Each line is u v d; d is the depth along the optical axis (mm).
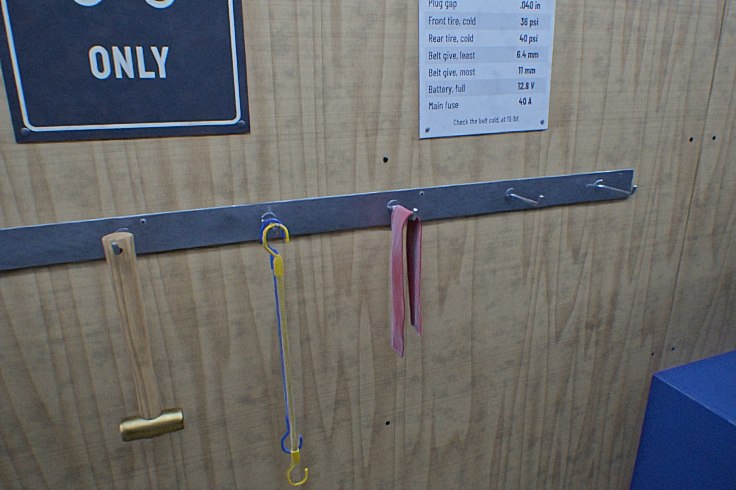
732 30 852
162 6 553
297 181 669
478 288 826
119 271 566
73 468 678
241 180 643
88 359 642
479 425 921
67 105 550
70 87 546
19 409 630
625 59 792
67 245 590
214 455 749
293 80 628
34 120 543
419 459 895
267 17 596
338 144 673
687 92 858
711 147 918
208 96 598
